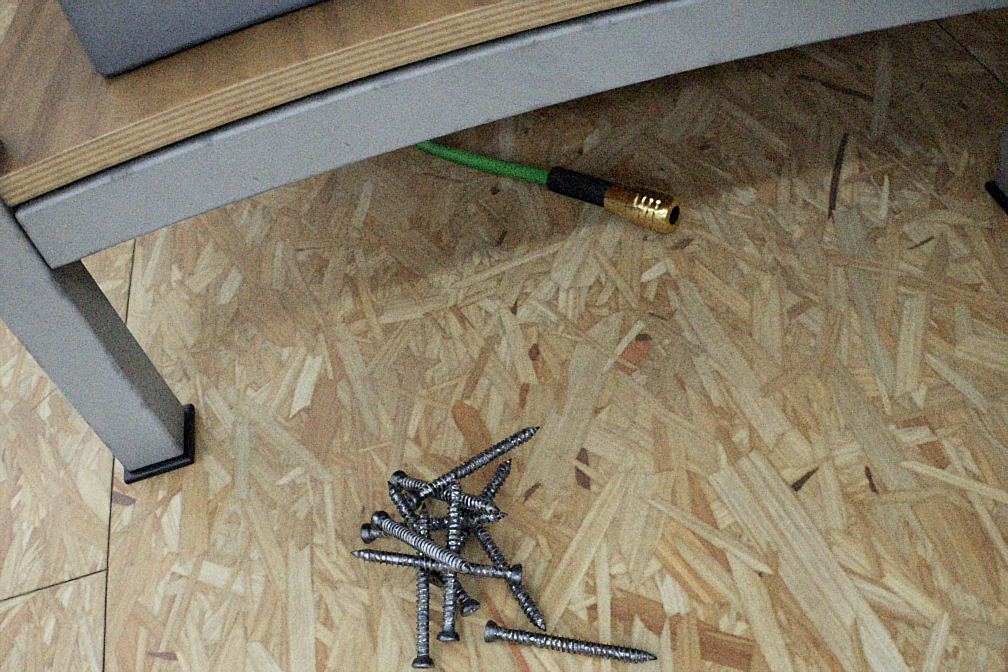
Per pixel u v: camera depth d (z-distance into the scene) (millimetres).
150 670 479
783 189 584
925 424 463
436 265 608
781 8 387
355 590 481
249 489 534
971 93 607
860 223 553
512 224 616
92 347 470
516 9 373
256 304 626
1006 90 602
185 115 383
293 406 564
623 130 652
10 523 563
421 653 442
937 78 623
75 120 396
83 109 400
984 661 388
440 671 446
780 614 424
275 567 500
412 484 494
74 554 536
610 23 383
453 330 571
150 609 502
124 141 386
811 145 604
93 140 382
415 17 376
